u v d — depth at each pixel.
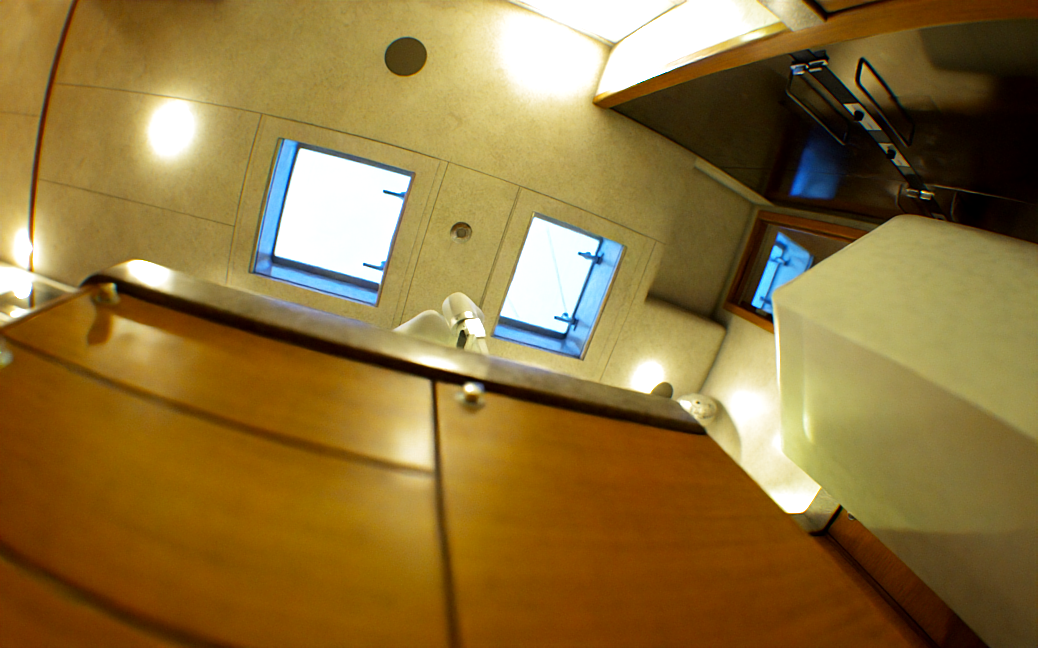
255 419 0.329
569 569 0.301
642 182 1.748
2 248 1.077
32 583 0.097
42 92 0.918
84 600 0.118
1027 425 0.213
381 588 0.228
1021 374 0.254
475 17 1.365
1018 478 0.219
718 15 0.799
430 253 1.676
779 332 0.646
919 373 0.357
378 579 0.233
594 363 2.005
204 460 0.256
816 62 0.612
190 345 0.383
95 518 0.158
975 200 0.649
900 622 0.629
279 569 0.207
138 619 0.128
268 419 0.337
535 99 1.537
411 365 0.544
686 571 0.331
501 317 2.169
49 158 1.053
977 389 0.286
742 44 0.702
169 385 0.308
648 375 2.098
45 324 0.269
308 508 0.265
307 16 1.217
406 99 1.438
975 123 0.432
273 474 0.280
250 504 0.242
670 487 0.477
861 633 0.267
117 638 0.110
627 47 1.342
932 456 0.356
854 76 0.585
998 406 0.253
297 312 0.549
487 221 1.678
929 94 0.470
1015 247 0.394
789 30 0.565
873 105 0.590
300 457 0.312
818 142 0.973
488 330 1.837
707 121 1.273
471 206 1.644
